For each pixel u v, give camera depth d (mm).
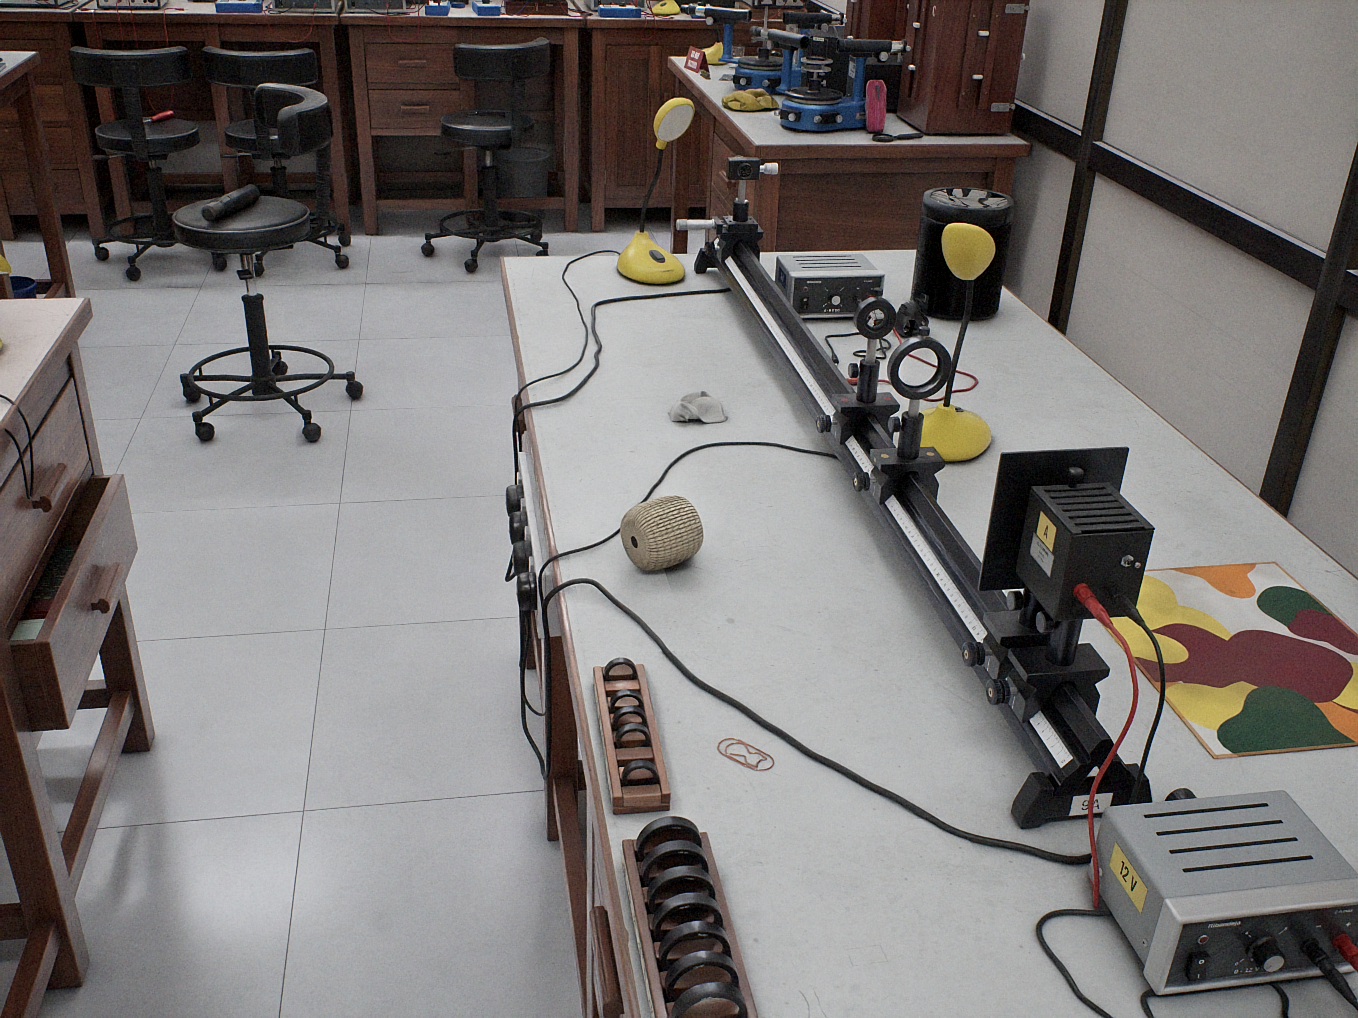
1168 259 2921
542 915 2147
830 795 1105
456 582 3060
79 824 2092
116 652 2367
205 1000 1972
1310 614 1388
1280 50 2496
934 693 1240
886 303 1542
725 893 1000
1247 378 2653
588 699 1213
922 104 3456
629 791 1072
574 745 2208
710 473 1639
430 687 2692
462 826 2328
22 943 2057
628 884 981
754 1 5320
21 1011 1768
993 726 1198
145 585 3001
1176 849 947
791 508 1563
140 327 4451
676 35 5328
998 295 2183
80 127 5102
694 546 1407
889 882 1017
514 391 4074
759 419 1792
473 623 2908
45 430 1953
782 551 1471
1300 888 914
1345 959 919
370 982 2013
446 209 5511
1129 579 1040
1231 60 2651
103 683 2425
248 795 2381
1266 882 921
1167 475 1680
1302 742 1190
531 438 1717
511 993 2004
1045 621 1088
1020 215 3658
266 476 3505
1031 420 1821
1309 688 1266
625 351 2000
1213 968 922
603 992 1125
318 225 3706
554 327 2083
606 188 5576
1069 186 3364
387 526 3285
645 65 5368
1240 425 2685
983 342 2090
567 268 2353
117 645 2361
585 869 2043
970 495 1610
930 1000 916
